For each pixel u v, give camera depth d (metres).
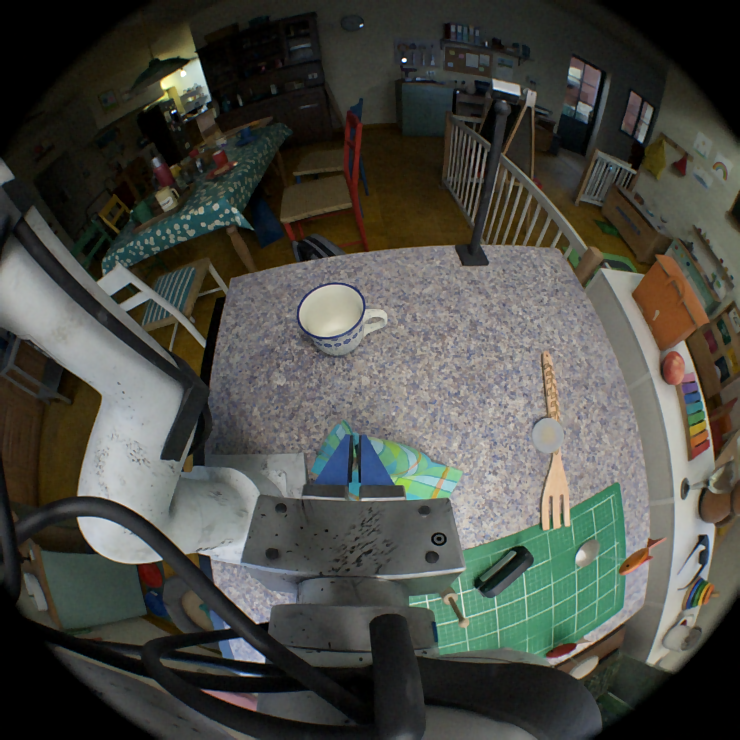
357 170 1.070
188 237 0.981
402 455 0.262
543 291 0.491
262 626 0.082
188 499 0.179
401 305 0.490
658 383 0.441
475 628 0.249
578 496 0.321
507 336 0.451
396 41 1.565
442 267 0.526
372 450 0.184
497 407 0.400
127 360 0.094
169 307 0.883
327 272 0.538
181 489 0.181
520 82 1.913
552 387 0.390
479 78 2.028
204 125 4.313
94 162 1.751
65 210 1.915
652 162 1.014
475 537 0.320
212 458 0.376
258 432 0.407
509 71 1.776
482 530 0.324
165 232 0.908
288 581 0.100
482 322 0.466
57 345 0.053
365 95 2.436
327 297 0.421
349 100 2.496
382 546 0.109
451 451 0.378
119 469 0.105
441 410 0.405
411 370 0.436
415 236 1.743
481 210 0.418
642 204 1.408
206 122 4.348
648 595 0.243
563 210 1.933
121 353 0.089
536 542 0.300
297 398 0.428
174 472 0.144
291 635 0.061
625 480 0.313
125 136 2.201
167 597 0.732
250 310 0.513
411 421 0.402
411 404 0.412
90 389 1.434
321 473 0.163
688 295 0.346
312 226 1.874
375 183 2.117
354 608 0.071
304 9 0.908
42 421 1.329
